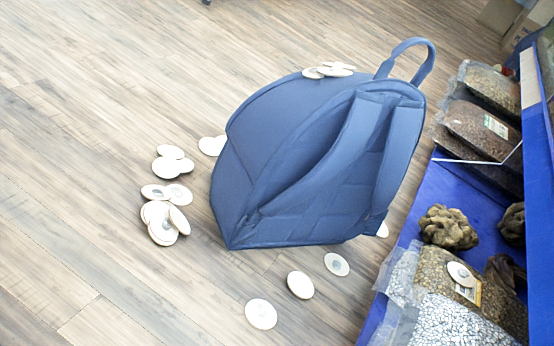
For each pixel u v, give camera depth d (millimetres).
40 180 790
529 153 1055
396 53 666
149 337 664
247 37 1635
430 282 813
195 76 1276
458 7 4243
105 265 721
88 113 972
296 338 769
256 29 1728
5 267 651
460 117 1429
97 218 781
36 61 1029
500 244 1195
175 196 892
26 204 743
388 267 933
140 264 749
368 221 942
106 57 1159
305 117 689
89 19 1264
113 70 1129
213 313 738
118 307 678
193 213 884
